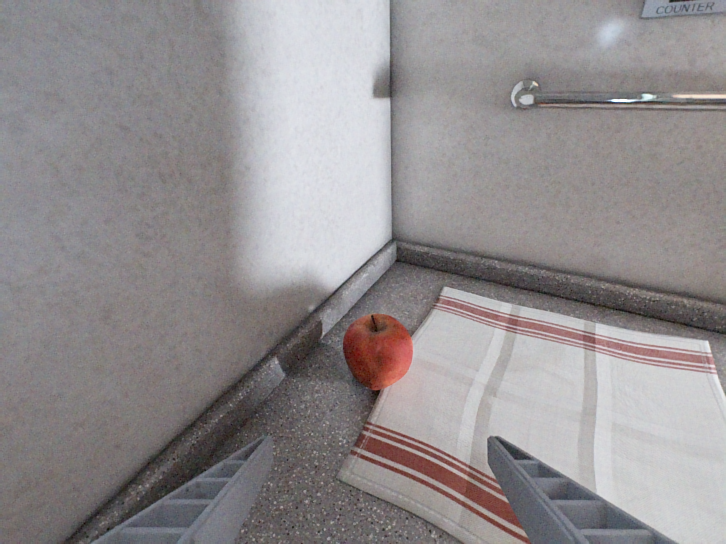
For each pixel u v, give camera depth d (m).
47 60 0.172
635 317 0.441
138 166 0.219
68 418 0.216
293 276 0.380
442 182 0.502
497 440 0.147
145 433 0.265
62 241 0.194
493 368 0.380
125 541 0.090
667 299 0.420
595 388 0.352
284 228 0.350
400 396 0.353
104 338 0.224
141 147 0.218
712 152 0.352
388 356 0.322
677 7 0.316
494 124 0.435
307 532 0.257
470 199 0.494
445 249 0.552
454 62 0.423
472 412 0.335
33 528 0.213
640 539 0.086
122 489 0.257
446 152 0.479
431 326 0.441
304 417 0.339
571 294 0.471
